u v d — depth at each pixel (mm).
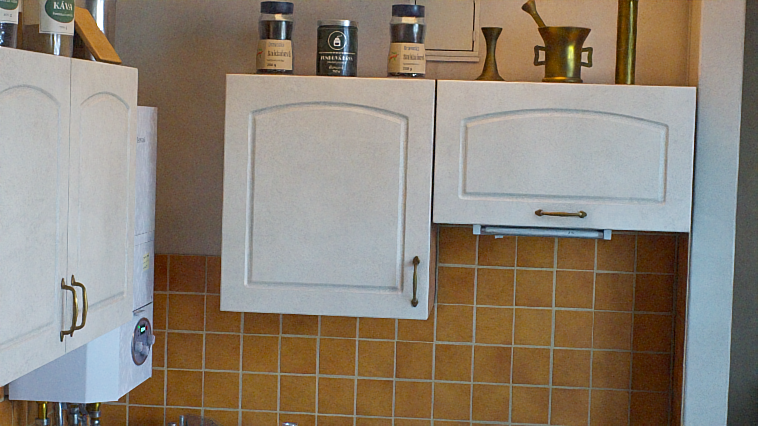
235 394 3826
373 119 3452
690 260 3512
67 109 2762
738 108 3482
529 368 3752
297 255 3486
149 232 3627
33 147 2574
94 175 2958
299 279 3489
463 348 3765
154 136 3642
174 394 3841
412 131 3445
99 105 2976
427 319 3769
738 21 3469
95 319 3003
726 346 3512
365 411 3797
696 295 3512
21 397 3359
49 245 2684
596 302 3728
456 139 3437
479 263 3750
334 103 3462
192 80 3799
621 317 3724
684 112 3386
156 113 3654
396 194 3457
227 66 3788
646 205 3405
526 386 3756
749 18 4130
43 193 2639
